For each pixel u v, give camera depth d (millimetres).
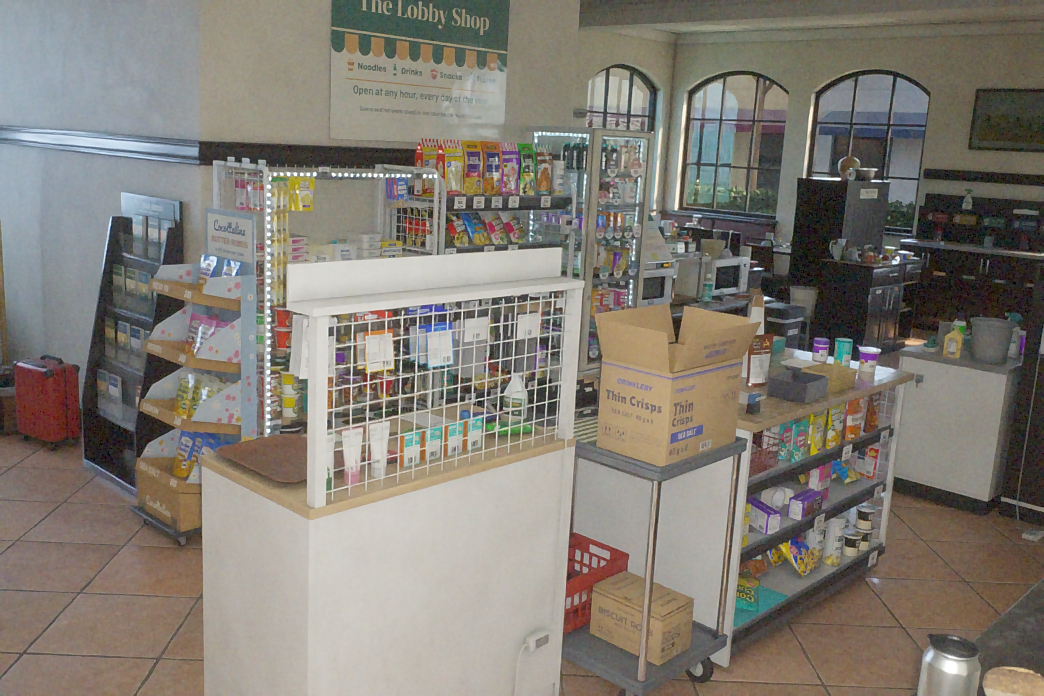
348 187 5113
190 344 4347
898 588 4191
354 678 2508
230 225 4287
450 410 3208
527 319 2762
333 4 4850
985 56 10356
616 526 3704
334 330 2290
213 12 4421
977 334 5070
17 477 4926
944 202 10773
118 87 4972
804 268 9421
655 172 13133
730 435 3153
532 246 5500
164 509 4245
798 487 4156
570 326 2896
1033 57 10044
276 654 2484
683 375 2895
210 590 2687
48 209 5735
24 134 5797
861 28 11147
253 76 4617
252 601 2538
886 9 8444
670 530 3533
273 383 4437
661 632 3117
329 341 2435
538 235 5648
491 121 5749
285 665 2460
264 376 4309
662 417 2891
